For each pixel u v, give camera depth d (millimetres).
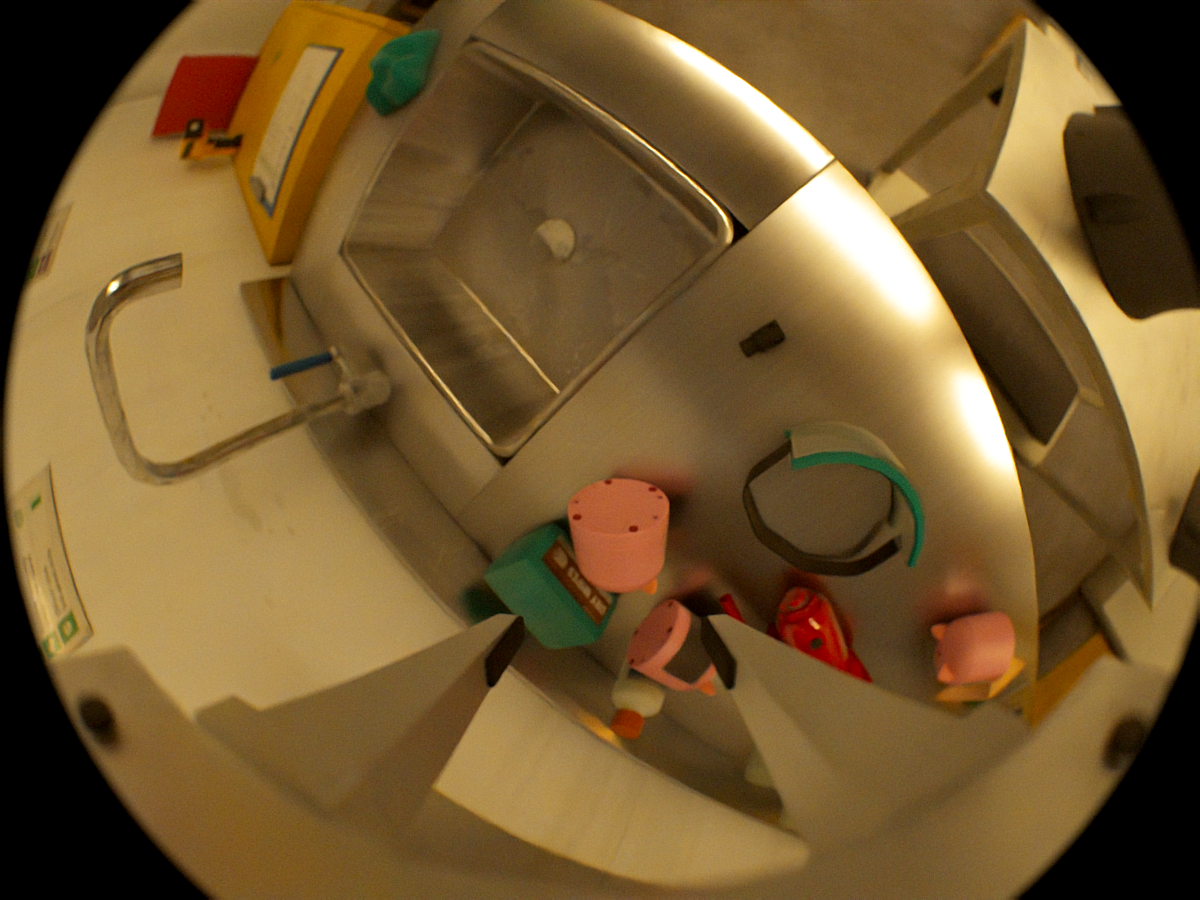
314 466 380
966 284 594
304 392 395
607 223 441
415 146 328
